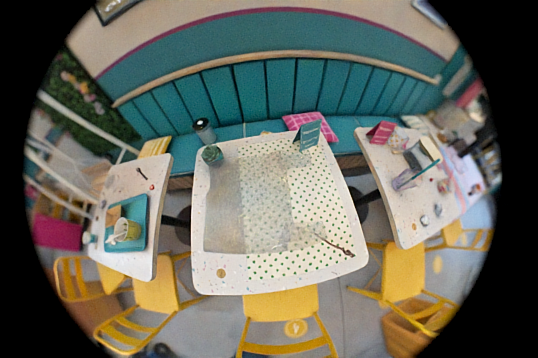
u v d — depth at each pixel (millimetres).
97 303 437
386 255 531
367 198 828
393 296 411
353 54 645
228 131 1041
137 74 599
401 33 403
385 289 442
